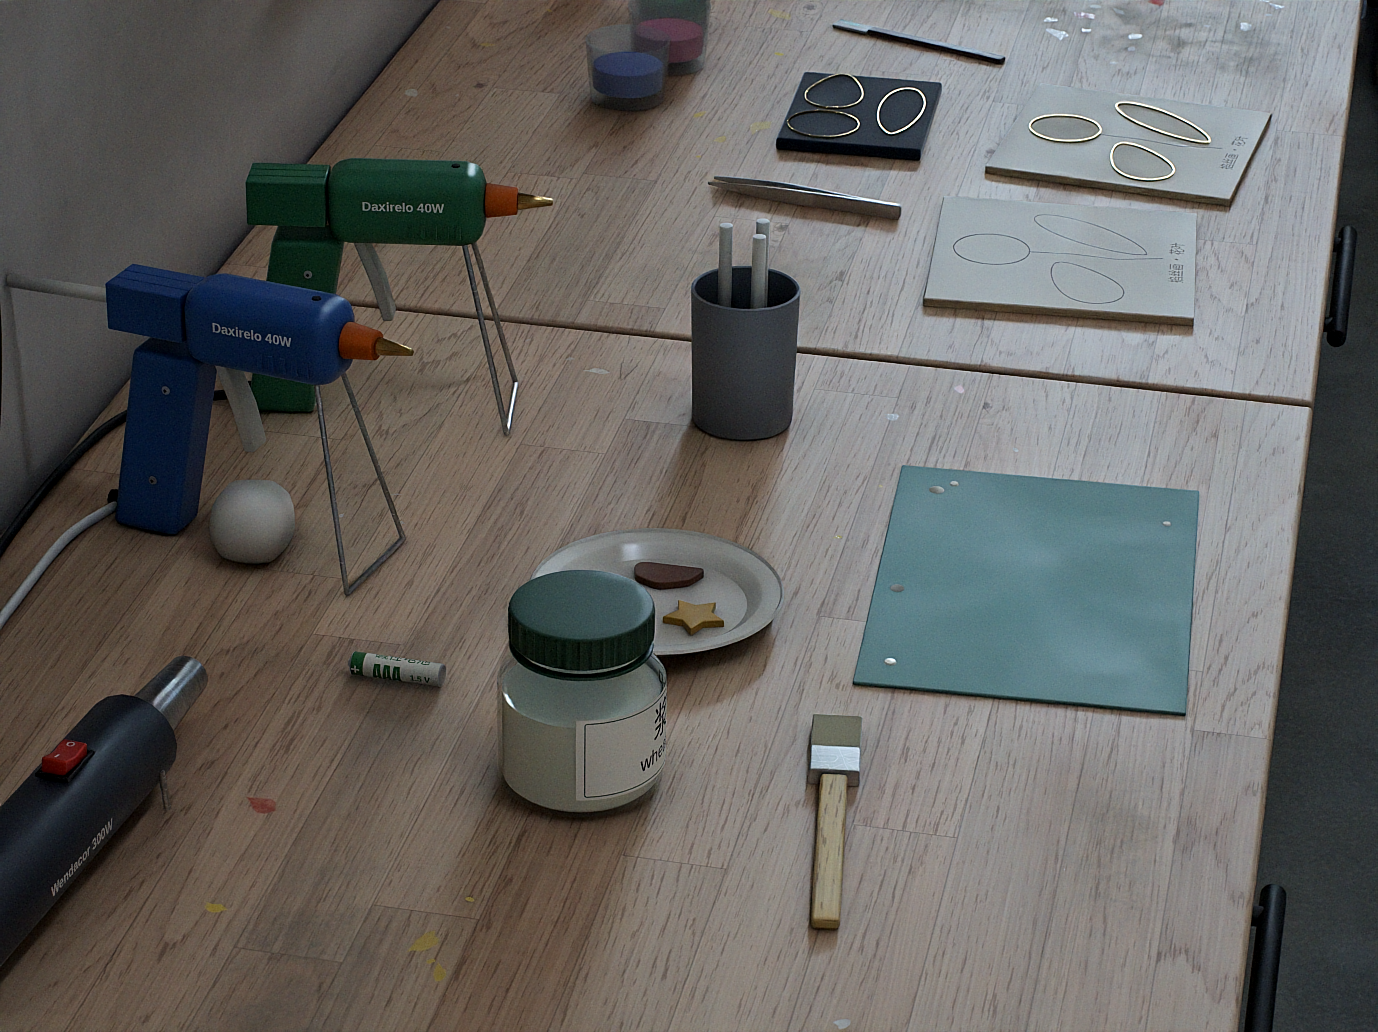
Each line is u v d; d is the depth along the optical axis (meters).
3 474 1.708
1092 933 1.416
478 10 2.372
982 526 1.721
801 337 1.917
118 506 1.703
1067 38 2.344
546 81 2.256
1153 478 1.775
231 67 1.982
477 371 1.871
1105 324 1.939
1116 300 1.955
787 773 1.520
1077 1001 1.375
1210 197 2.092
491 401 1.839
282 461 1.774
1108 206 2.089
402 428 1.810
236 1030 1.348
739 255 2.014
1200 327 1.938
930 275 1.981
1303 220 2.075
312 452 1.783
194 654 1.601
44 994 1.367
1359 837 2.952
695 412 1.813
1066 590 1.665
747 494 1.751
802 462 1.783
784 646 1.617
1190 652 1.619
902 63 2.297
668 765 1.524
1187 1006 1.373
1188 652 1.615
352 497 1.741
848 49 2.318
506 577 1.671
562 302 1.952
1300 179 2.132
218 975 1.380
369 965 1.388
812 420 1.826
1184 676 1.596
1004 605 1.651
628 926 1.415
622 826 1.480
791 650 1.614
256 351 1.625
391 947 1.399
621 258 2.008
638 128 2.186
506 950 1.398
